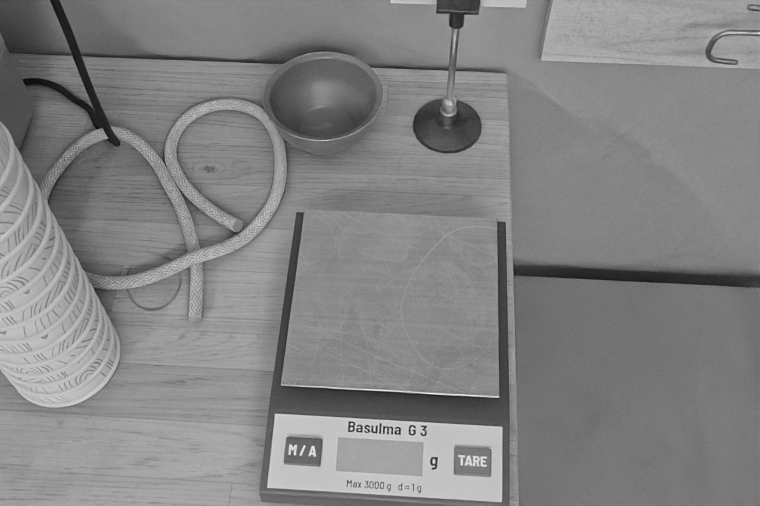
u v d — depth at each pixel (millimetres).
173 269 674
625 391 972
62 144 764
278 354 611
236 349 653
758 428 946
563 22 745
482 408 587
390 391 580
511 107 865
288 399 592
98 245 706
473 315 610
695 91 831
